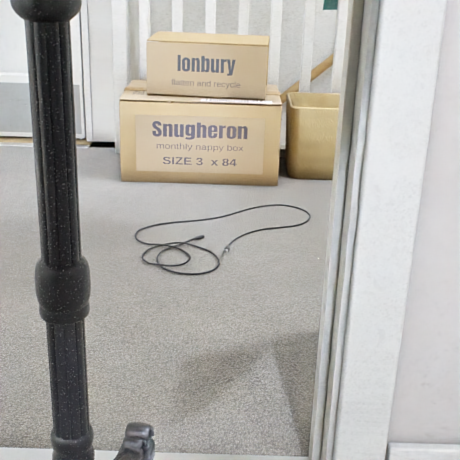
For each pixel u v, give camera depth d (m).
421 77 0.728
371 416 0.882
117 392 1.156
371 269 0.808
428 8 0.703
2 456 1.004
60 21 0.549
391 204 0.779
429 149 0.773
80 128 2.507
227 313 1.408
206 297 1.467
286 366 1.241
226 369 1.227
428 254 0.818
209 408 1.125
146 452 0.972
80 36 2.395
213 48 2.018
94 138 2.520
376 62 0.725
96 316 1.381
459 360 0.870
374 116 0.744
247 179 2.121
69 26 0.562
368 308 0.827
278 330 1.353
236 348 1.290
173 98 2.061
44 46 0.552
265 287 1.516
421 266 0.824
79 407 0.686
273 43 2.280
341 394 0.873
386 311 0.828
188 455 1.018
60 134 0.580
